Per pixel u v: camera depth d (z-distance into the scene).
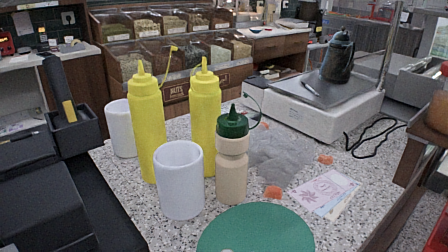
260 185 0.597
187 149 0.517
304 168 0.656
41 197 0.287
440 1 3.449
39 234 0.261
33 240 0.259
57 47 1.618
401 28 3.437
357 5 4.384
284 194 0.574
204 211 0.525
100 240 0.334
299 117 0.777
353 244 0.463
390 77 1.045
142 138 0.530
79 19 1.852
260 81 0.909
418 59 1.287
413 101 0.991
